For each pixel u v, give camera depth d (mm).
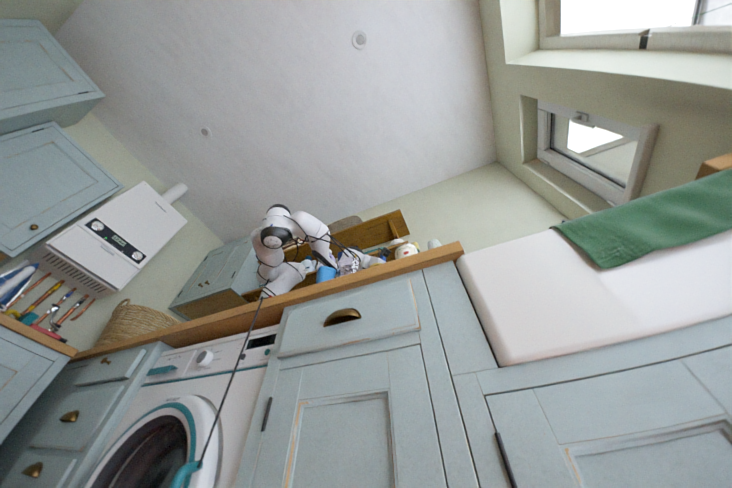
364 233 1626
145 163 1871
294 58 1436
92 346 1258
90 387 832
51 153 1208
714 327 286
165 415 577
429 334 463
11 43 1011
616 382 298
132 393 737
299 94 1565
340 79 1509
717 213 359
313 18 1312
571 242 458
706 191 389
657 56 639
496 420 326
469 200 1628
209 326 791
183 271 1924
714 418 233
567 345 342
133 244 1387
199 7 1271
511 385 349
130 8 1258
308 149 1803
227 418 544
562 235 478
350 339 517
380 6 1277
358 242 1678
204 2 1257
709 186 392
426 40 1373
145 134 1723
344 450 384
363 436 389
